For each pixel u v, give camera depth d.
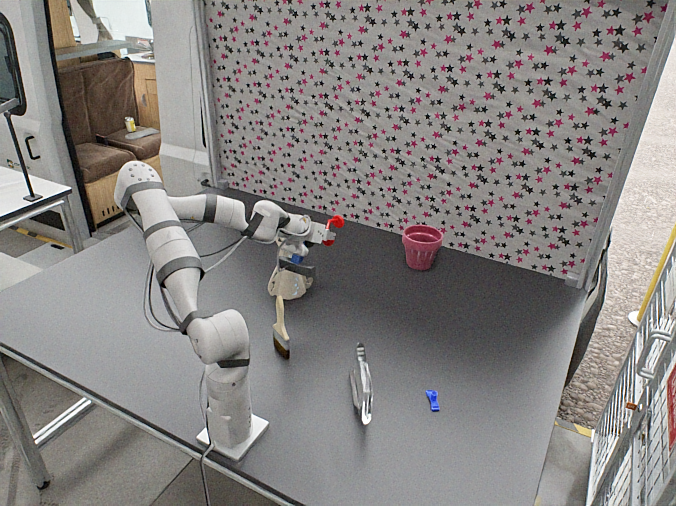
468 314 1.666
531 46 1.578
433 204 1.979
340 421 1.279
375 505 1.091
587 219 1.729
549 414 1.319
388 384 1.391
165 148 2.918
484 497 1.115
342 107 1.979
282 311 1.399
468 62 1.686
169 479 2.066
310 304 1.686
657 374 1.464
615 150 1.596
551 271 1.873
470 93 1.727
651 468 1.353
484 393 1.374
